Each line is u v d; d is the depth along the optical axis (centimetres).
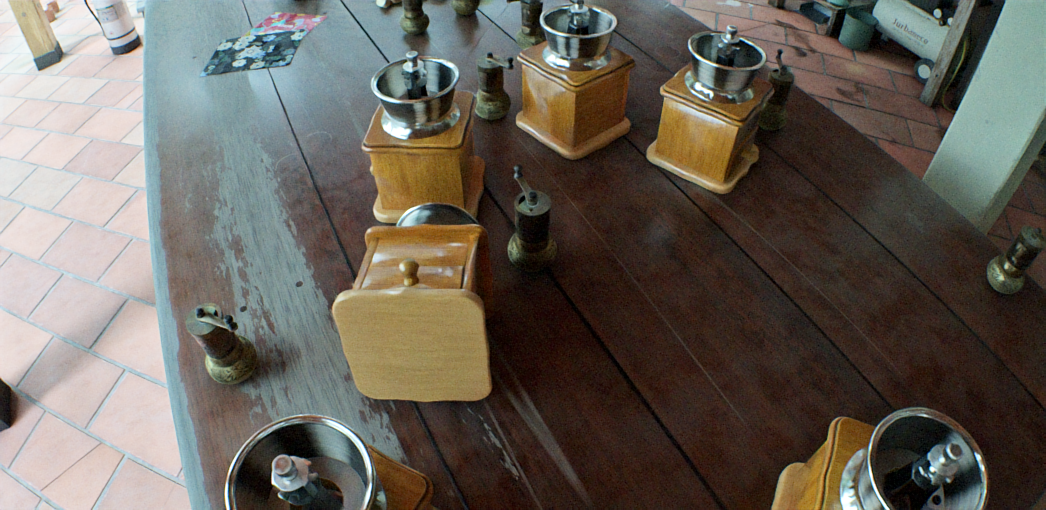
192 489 57.0
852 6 274.3
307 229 82.0
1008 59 100.4
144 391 152.9
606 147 92.6
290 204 85.5
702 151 83.9
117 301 174.5
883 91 249.9
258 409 63.5
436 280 57.0
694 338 69.0
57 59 293.6
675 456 59.5
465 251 61.0
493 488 57.8
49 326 167.8
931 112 240.1
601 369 66.7
